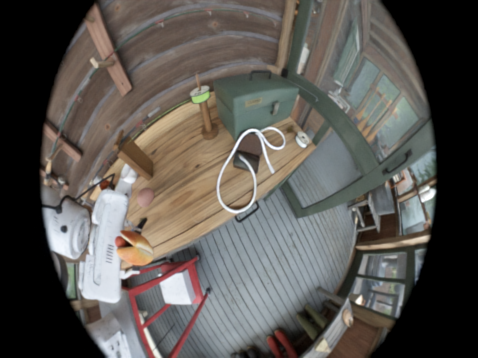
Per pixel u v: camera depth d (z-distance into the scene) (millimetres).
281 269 730
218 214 248
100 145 151
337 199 418
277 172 301
